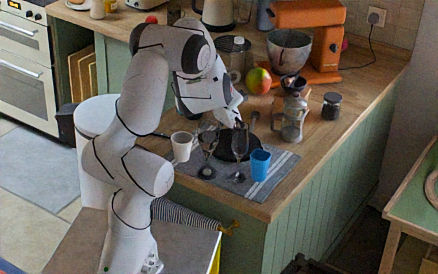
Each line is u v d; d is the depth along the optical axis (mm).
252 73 2667
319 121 2606
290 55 2731
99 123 2893
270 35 2837
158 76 1608
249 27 3294
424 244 3139
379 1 3029
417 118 3217
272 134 2512
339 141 2511
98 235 1951
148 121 1621
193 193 2309
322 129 2560
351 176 2962
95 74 3545
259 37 3205
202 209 2322
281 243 2397
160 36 1665
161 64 1611
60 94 3720
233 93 2091
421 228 2642
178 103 2042
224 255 2374
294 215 2417
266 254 2290
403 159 3369
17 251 3189
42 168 3736
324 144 2476
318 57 2845
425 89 3123
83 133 2889
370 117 2892
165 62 1625
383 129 3193
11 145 3902
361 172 3108
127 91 1611
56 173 3706
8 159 3788
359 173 3076
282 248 2429
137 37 1683
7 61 3765
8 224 3342
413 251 3095
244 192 2208
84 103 3029
